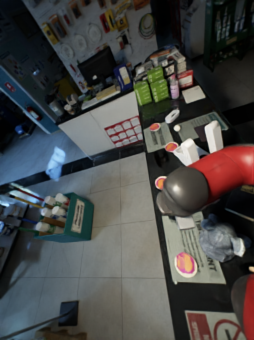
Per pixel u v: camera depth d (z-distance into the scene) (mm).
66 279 1830
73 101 2282
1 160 5141
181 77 1260
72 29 2519
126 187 2228
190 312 555
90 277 1723
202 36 3066
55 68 4753
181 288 603
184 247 676
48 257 2119
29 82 3555
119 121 2235
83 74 1978
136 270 1566
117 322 1394
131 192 2140
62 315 1516
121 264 1661
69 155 3429
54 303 1731
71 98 2245
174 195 262
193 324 535
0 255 2281
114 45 2712
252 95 2194
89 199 2407
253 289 285
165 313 1291
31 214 2817
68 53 2767
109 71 1954
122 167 2496
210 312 534
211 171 257
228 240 484
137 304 1406
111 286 1581
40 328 1645
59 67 4662
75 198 1890
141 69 1646
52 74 4510
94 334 1417
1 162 5033
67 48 2702
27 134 5215
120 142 2585
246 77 2448
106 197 2282
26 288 1992
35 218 2705
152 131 1208
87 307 1567
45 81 4016
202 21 2877
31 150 4524
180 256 649
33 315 1756
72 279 1799
